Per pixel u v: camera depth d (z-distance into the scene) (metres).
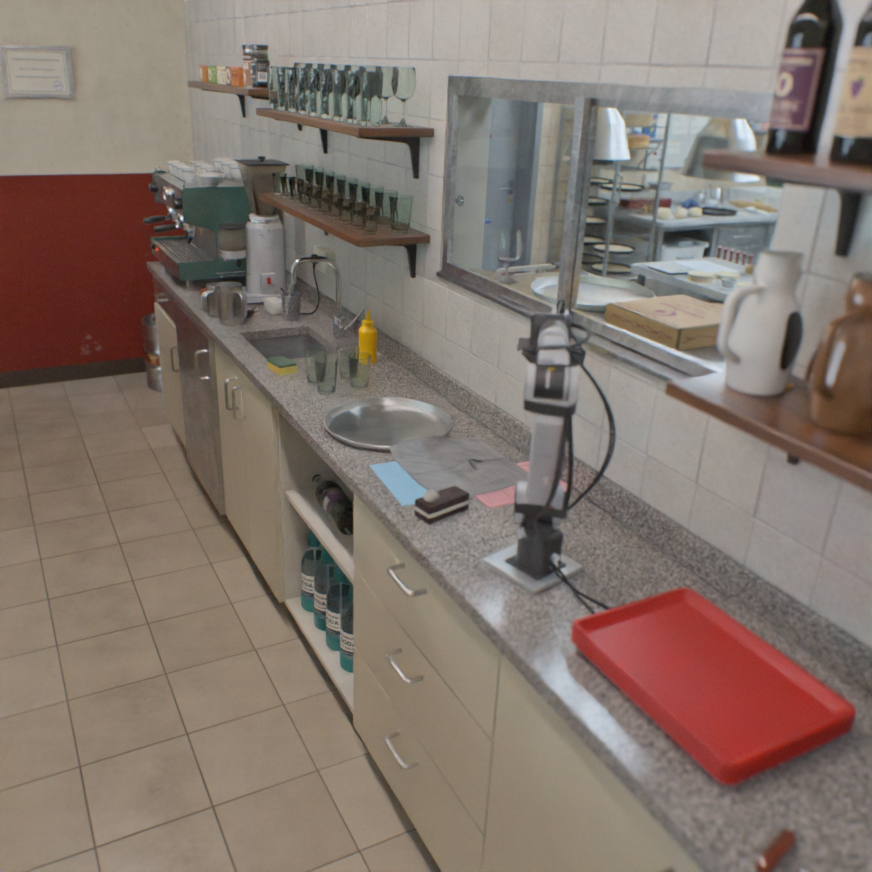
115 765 2.388
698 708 1.309
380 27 2.634
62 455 4.214
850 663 1.428
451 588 1.664
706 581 1.705
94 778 2.342
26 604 3.071
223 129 4.372
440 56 2.342
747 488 1.599
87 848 2.135
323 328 3.230
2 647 2.841
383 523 1.928
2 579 3.206
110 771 2.367
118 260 5.044
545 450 1.531
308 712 2.612
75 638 2.899
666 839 1.203
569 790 1.418
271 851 2.147
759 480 1.570
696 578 1.713
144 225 5.038
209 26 4.303
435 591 1.772
